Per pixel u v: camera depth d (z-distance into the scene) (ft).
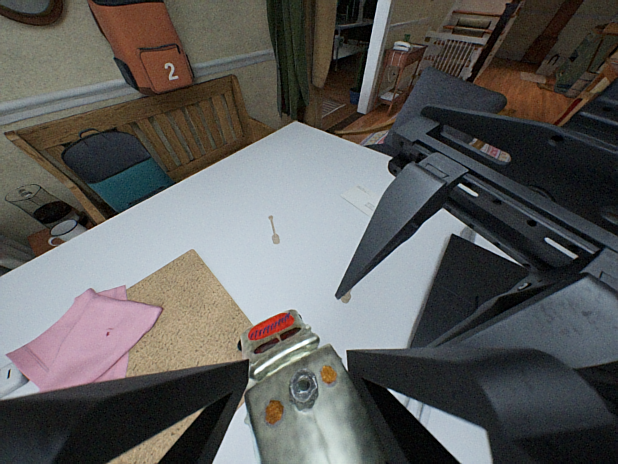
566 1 15.229
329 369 0.277
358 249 0.318
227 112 4.404
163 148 3.624
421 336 1.234
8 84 2.243
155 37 2.518
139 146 2.967
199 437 0.197
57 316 1.357
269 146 2.823
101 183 2.516
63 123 2.570
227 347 1.262
